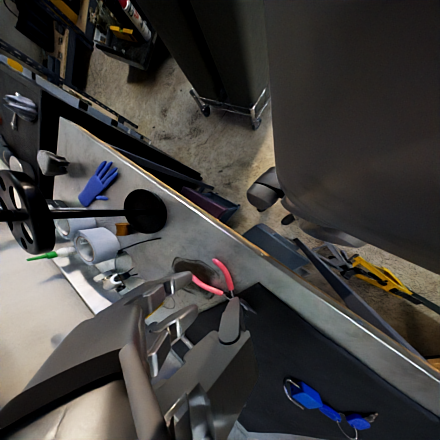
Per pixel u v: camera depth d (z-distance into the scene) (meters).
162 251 0.236
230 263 0.180
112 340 0.054
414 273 0.690
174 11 0.415
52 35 1.240
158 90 1.104
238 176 0.972
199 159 1.078
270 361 0.184
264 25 0.416
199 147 1.055
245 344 0.065
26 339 0.229
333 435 0.165
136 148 0.509
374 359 0.132
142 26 0.757
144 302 0.098
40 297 0.281
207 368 0.055
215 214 0.659
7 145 0.439
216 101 0.729
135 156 0.437
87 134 0.268
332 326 0.142
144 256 0.263
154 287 0.115
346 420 0.154
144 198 0.224
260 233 0.548
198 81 0.670
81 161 0.289
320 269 0.448
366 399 0.140
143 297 0.099
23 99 0.303
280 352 0.174
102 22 0.874
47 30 1.203
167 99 1.086
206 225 0.184
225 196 1.049
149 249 0.251
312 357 0.155
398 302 0.741
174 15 0.425
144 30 0.773
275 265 0.158
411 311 0.726
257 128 0.844
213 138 0.992
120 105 1.322
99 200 0.291
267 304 0.166
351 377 0.142
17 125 0.398
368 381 0.135
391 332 0.206
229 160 0.976
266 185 0.271
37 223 0.094
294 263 0.516
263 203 0.317
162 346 0.100
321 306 0.143
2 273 0.283
